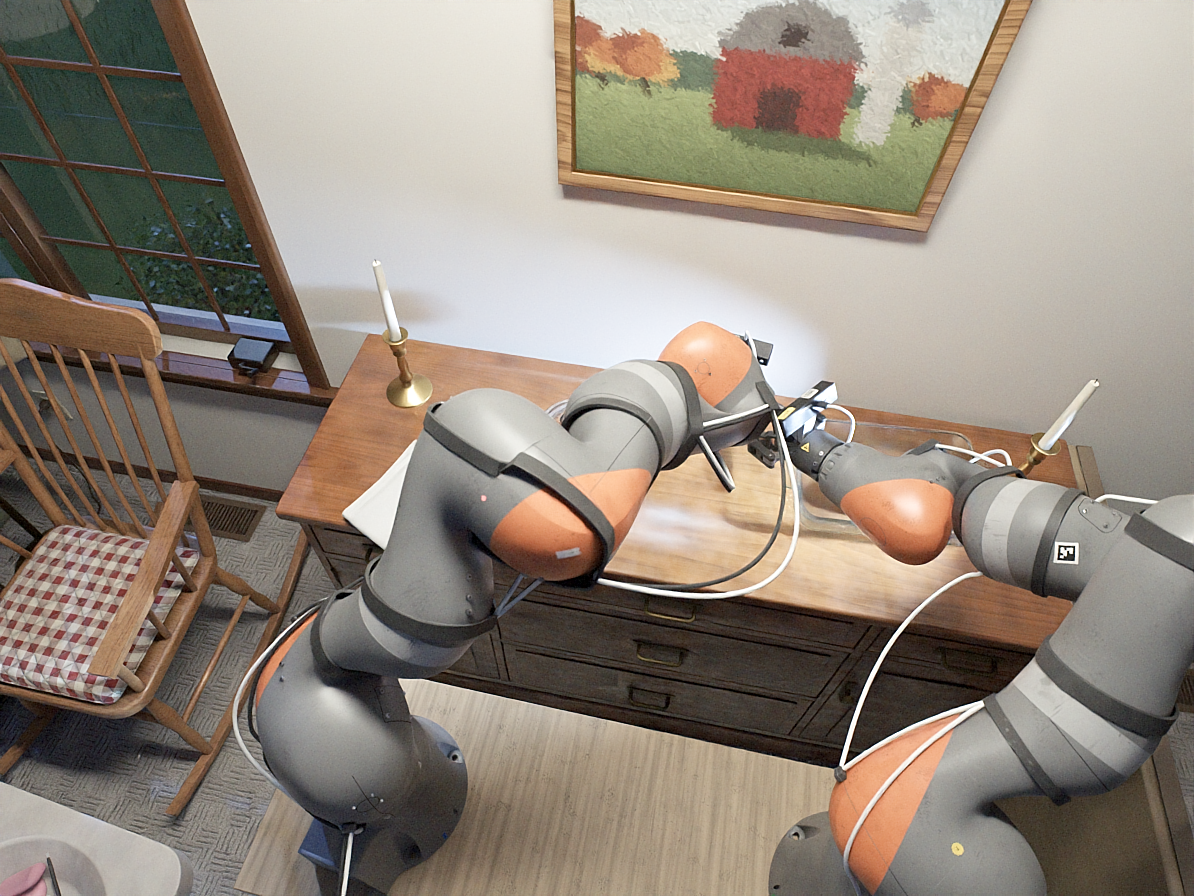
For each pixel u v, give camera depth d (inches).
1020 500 35.34
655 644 61.67
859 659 57.52
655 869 45.11
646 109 45.38
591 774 48.34
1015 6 36.95
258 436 84.04
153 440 89.18
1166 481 62.81
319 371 71.60
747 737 75.13
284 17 45.52
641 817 46.85
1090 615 29.77
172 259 69.32
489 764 48.57
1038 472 57.87
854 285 53.28
